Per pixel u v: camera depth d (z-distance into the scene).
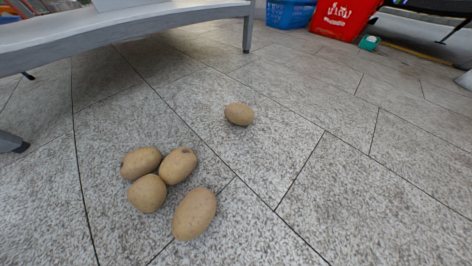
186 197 0.200
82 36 0.260
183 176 0.237
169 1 0.545
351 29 0.835
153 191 0.182
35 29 0.299
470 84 0.537
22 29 0.319
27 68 0.225
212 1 0.487
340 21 0.853
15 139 0.278
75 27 0.254
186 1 0.515
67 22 0.331
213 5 0.418
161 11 0.336
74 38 0.252
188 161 0.241
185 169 0.235
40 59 0.232
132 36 0.329
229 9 0.464
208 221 0.184
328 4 0.842
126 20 0.298
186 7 0.370
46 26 0.320
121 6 0.450
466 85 0.549
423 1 0.671
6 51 0.196
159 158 0.265
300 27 1.134
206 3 0.433
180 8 0.362
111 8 0.434
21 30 0.306
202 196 0.192
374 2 0.678
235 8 0.477
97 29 0.272
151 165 0.248
